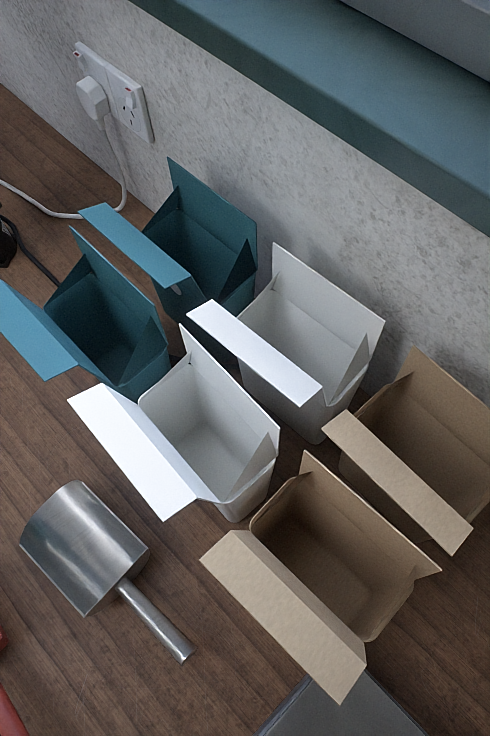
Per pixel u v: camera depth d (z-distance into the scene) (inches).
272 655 21.97
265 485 21.53
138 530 24.28
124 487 25.14
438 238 16.07
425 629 22.20
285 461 25.44
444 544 14.80
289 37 15.52
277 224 22.53
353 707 19.59
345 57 15.07
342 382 20.15
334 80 14.67
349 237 19.37
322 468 16.42
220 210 21.69
